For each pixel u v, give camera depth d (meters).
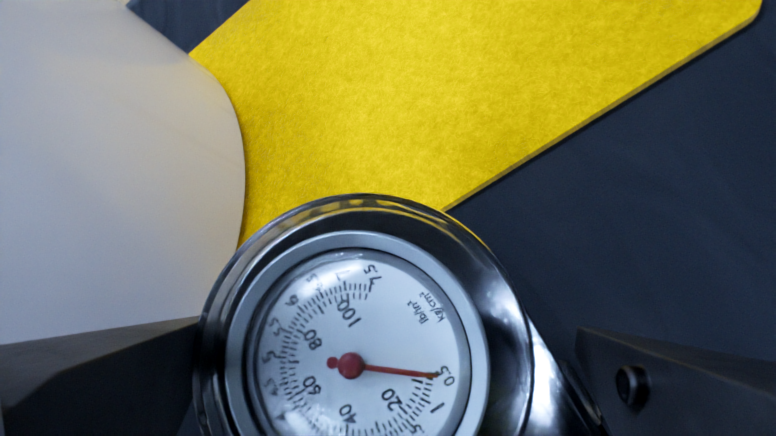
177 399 0.088
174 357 0.087
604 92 0.176
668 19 0.173
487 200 0.191
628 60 0.175
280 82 0.255
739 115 0.159
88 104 0.172
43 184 0.157
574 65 0.184
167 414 0.084
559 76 0.186
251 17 0.279
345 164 0.222
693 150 0.162
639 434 0.082
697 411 0.067
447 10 0.218
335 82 0.237
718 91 0.163
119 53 0.193
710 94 0.164
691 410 0.069
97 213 0.174
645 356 0.081
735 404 0.060
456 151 0.198
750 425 0.058
